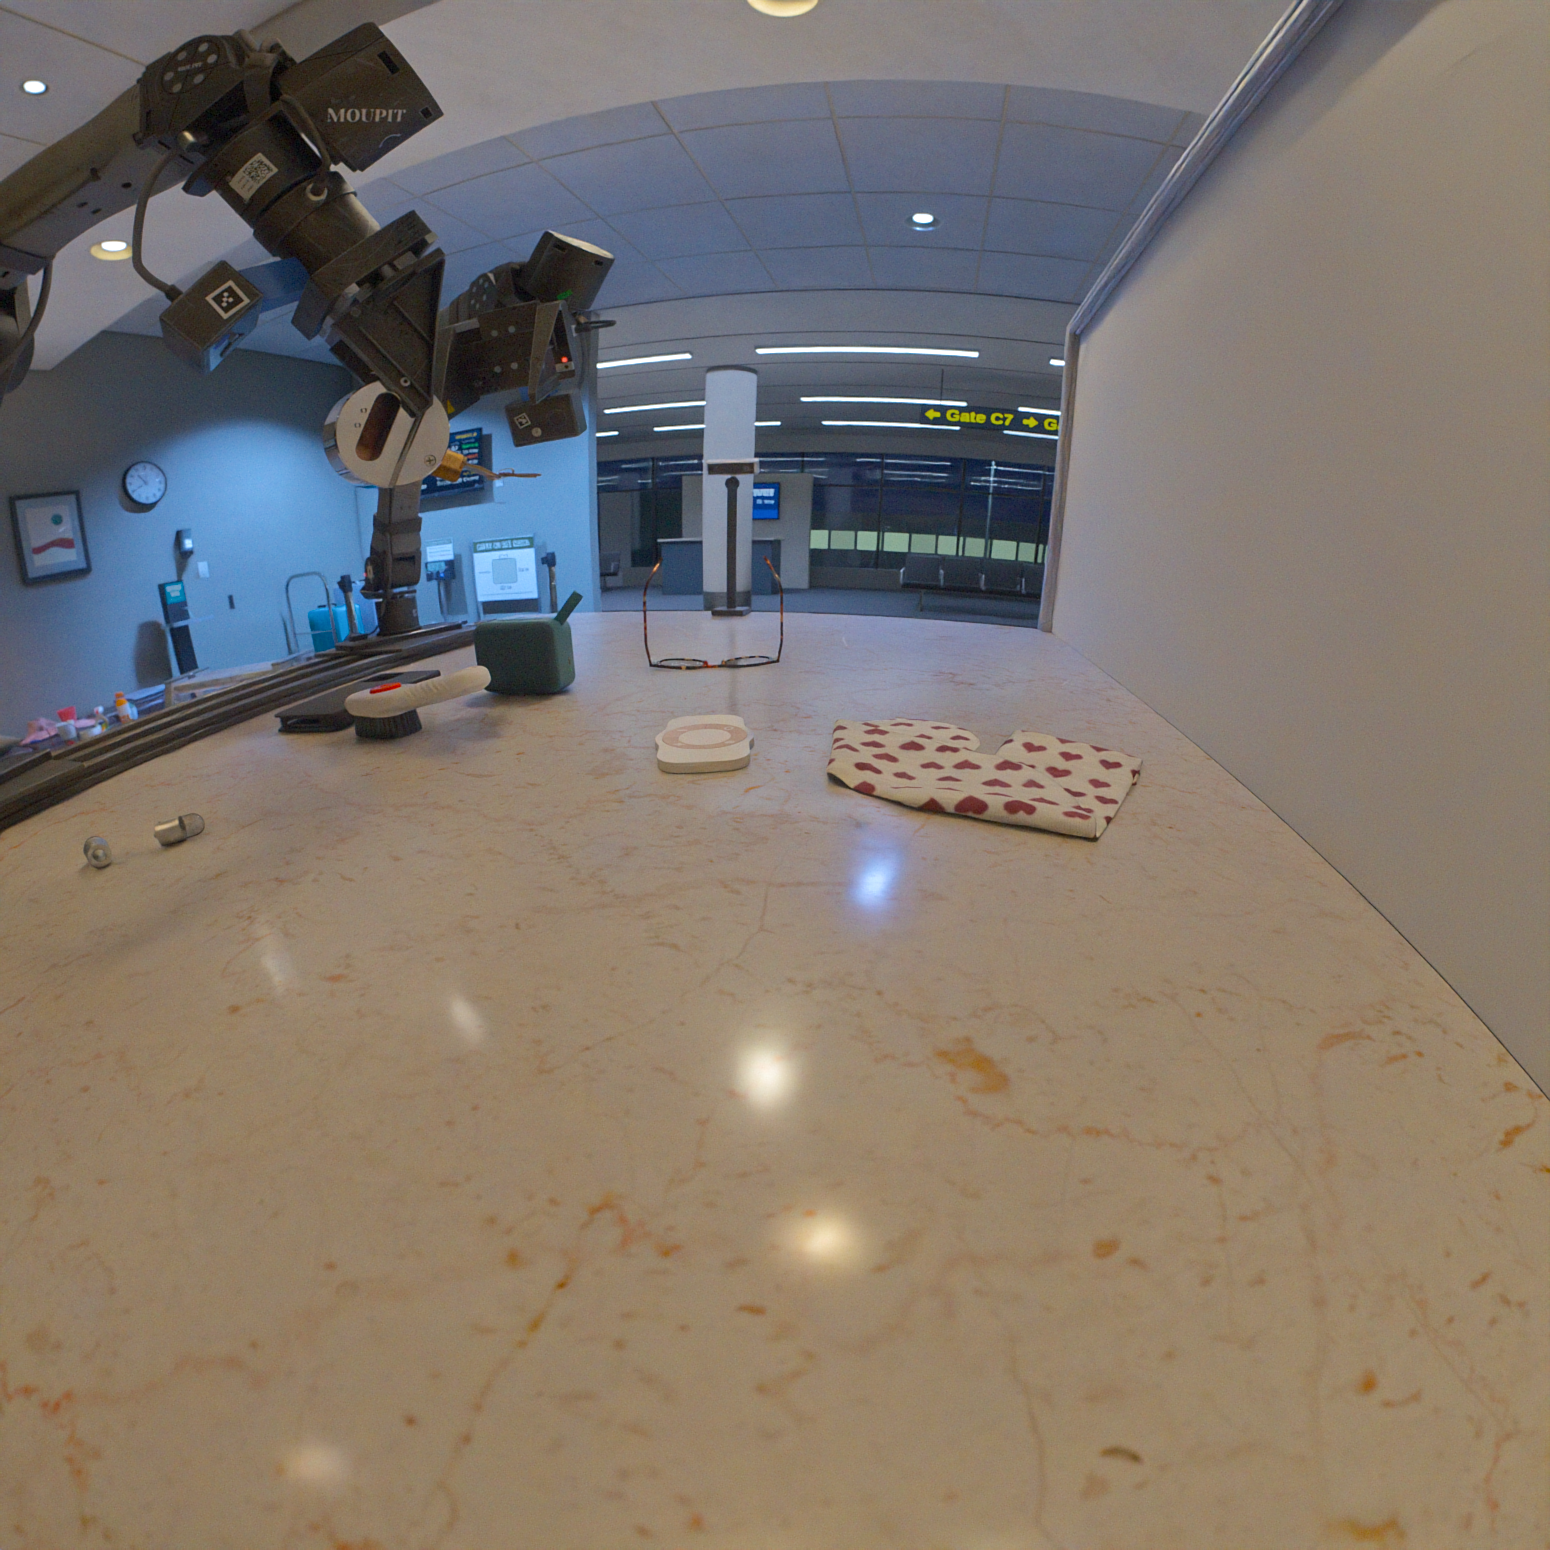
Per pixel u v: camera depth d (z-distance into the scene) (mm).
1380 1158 127
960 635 947
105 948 156
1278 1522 51
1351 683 277
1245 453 372
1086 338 786
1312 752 314
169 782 316
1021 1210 125
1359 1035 173
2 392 128
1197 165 325
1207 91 800
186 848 237
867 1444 74
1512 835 170
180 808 279
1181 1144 140
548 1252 105
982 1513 62
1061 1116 151
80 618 1854
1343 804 283
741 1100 153
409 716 416
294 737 413
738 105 1233
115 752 322
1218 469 418
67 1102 93
